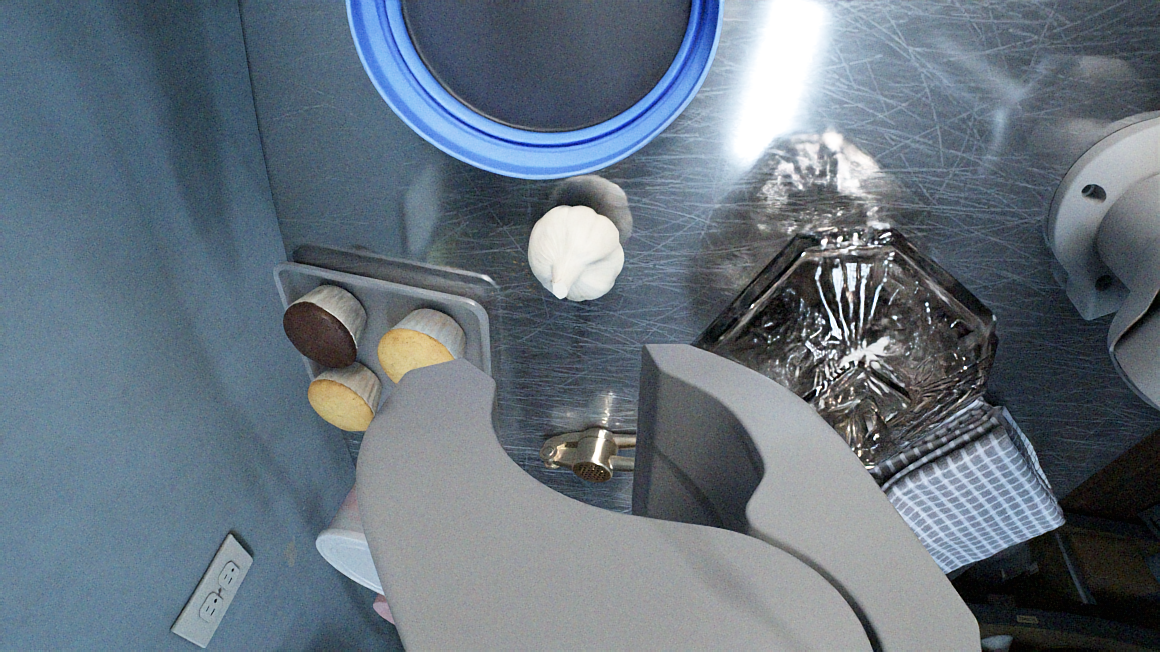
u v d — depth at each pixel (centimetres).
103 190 28.3
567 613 5.6
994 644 151.8
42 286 25.6
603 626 5.5
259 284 49.0
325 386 42.1
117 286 31.0
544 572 6.2
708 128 27.6
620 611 5.7
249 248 46.1
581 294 31.6
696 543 6.7
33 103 23.3
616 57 25.6
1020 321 31.2
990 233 27.9
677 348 14.0
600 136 27.9
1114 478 172.0
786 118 26.4
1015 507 34.0
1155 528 176.1
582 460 42.9
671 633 5.4
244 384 49.2
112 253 30.0
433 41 26.4
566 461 44.7
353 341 38.2
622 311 36.8
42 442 27.1
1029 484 32.6
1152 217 20.4
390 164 32.2
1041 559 181.7
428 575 6.0
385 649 107.3
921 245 29.5
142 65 28.7
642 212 31.6
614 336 38.4
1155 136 21.0
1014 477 32.3
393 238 36.1
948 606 5.4
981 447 31.9
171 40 30.3
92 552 31.5
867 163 27.1
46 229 25.2
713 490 10.8
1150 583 165.6
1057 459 39.3
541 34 25.2
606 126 27.5
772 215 30.2
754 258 32.3
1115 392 33.4
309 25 26.6
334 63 28.1
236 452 49.0
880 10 21.9
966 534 36.9
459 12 25.0
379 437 8.9
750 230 31.1
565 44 25.4
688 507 12.0
